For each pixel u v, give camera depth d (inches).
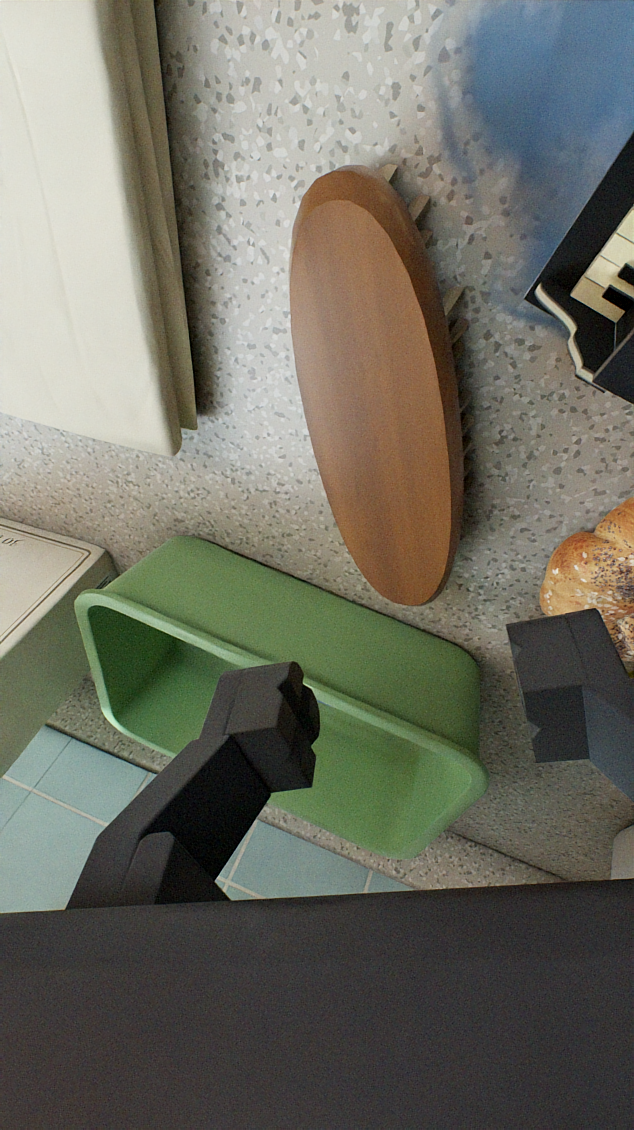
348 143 6.59
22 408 10.11
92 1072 2.02
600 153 5.83
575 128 5.77
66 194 7.05
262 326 8.57
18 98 6.48
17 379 9.62
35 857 16.65
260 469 10.55
